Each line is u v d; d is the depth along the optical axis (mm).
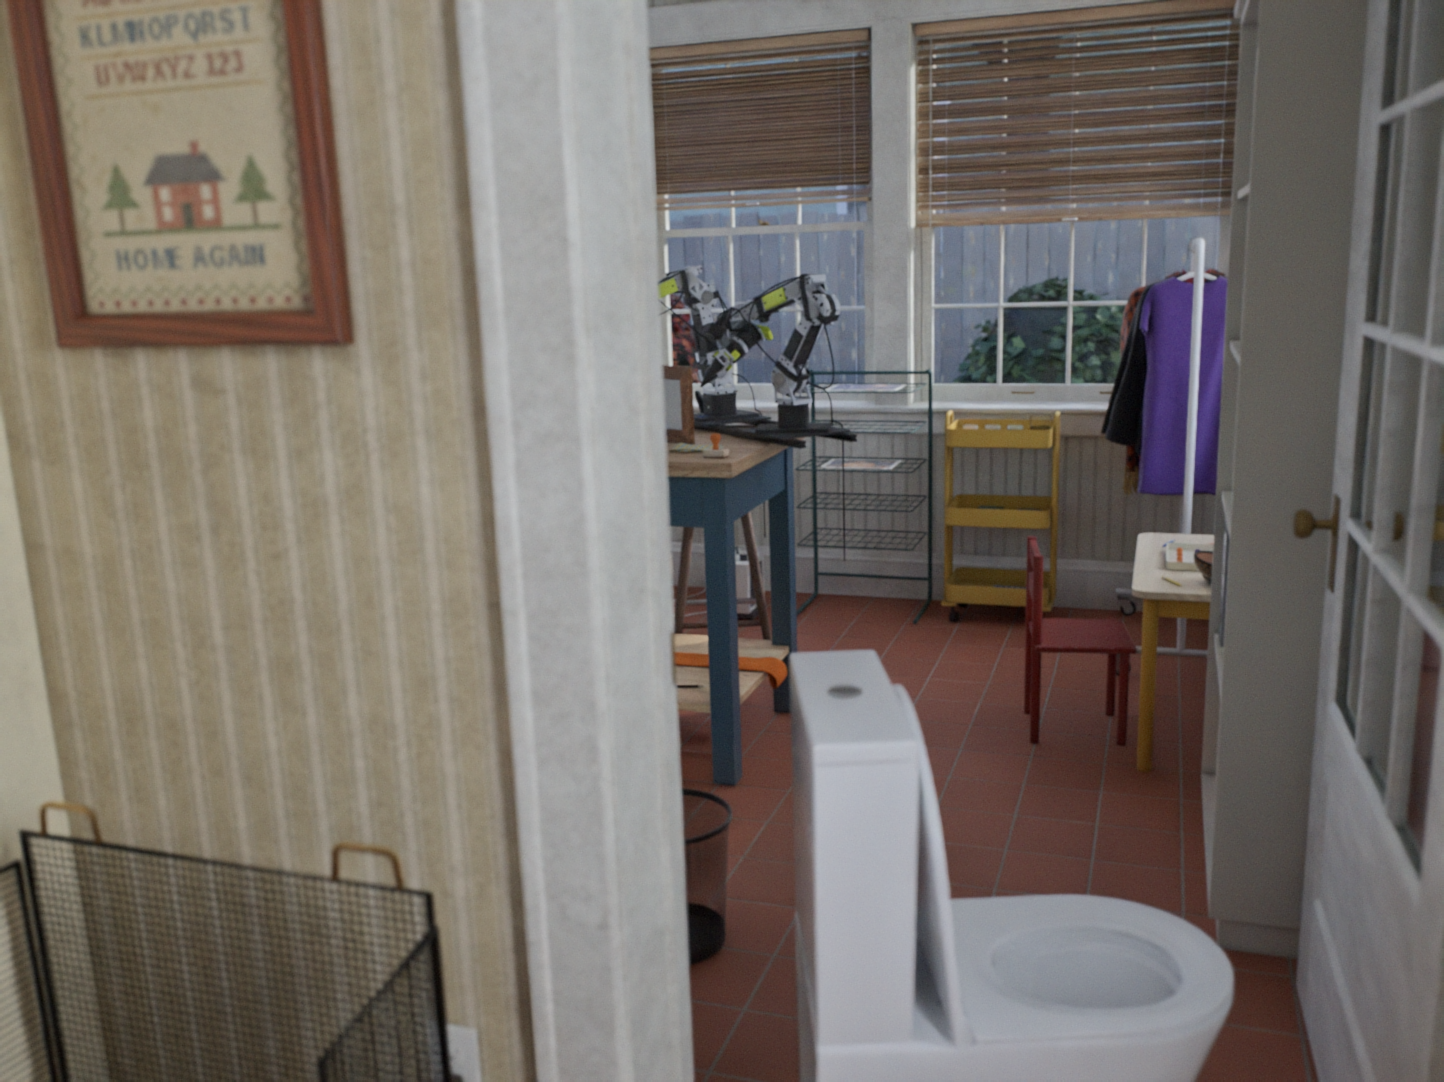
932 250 5060
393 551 1506
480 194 1342
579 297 1347
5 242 1593
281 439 1523
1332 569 2174
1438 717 1461
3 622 1670
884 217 4953
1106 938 1931
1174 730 3748
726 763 3453
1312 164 2216
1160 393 4256
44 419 1636
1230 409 3020
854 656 1870
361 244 1429
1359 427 2079
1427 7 1714
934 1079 1653
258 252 1469
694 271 3753
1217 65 4533
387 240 1417
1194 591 3303
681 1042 1690
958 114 4830
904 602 5208
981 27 4718
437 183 1382
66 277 1545
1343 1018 1960
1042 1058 1649
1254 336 2306
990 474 5056
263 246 1465
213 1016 1776
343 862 1637
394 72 1369
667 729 1594
